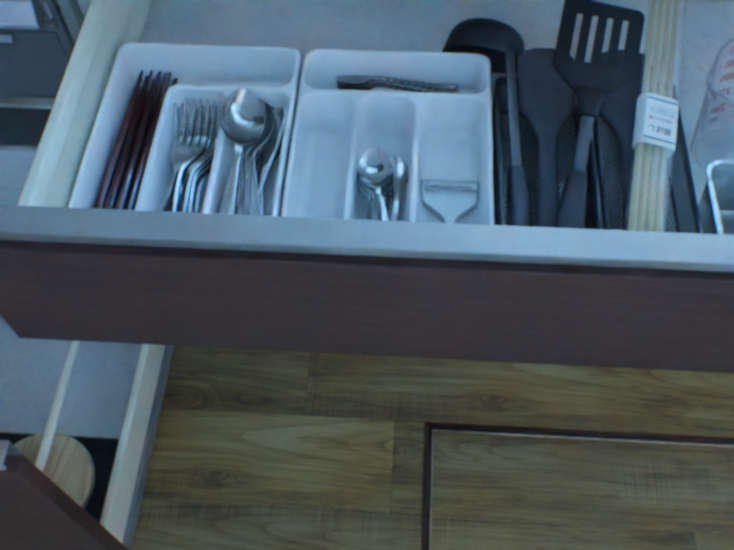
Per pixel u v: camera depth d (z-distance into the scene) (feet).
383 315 2.060
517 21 2.805
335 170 2.455
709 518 4.043
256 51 2.551
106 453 3.733
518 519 4.052
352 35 2.779
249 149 2.332
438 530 4.029
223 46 2.549
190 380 4.473
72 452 3.600
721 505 4.076
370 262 1.870
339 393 4.420
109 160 2.399
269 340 2.220
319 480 4.168
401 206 2.378
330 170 2.455
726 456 4.209
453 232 1.791
